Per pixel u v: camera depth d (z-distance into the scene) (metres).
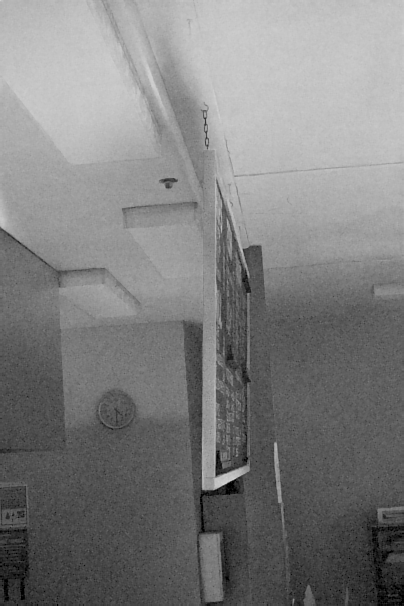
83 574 7.399
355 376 8.839
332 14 2.804
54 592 7.397
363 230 5.577
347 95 3.449
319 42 2.989
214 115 3.522
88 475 7.492
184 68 3.084
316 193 4.719
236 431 4.041
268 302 7.946
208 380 2.838
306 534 8.691
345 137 3.908
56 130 2.916
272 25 2.850
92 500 7.466
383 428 8.763
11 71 2.467
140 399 7.539
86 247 4.882
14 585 7.424
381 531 8.165
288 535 8.700
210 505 7.844
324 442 8.783
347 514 8.689
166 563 7.368
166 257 4.812
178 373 7.545
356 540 8.655
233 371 3.874
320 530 8.687
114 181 3.787
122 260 5.246
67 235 4.607
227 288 3.562
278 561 5.541
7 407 4.249
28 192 3.859
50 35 2.278
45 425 4.876
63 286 5.414
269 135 3.822
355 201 4.918
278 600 5.513
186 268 5.118
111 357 7.596
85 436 7.532
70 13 2.175
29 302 4.751
